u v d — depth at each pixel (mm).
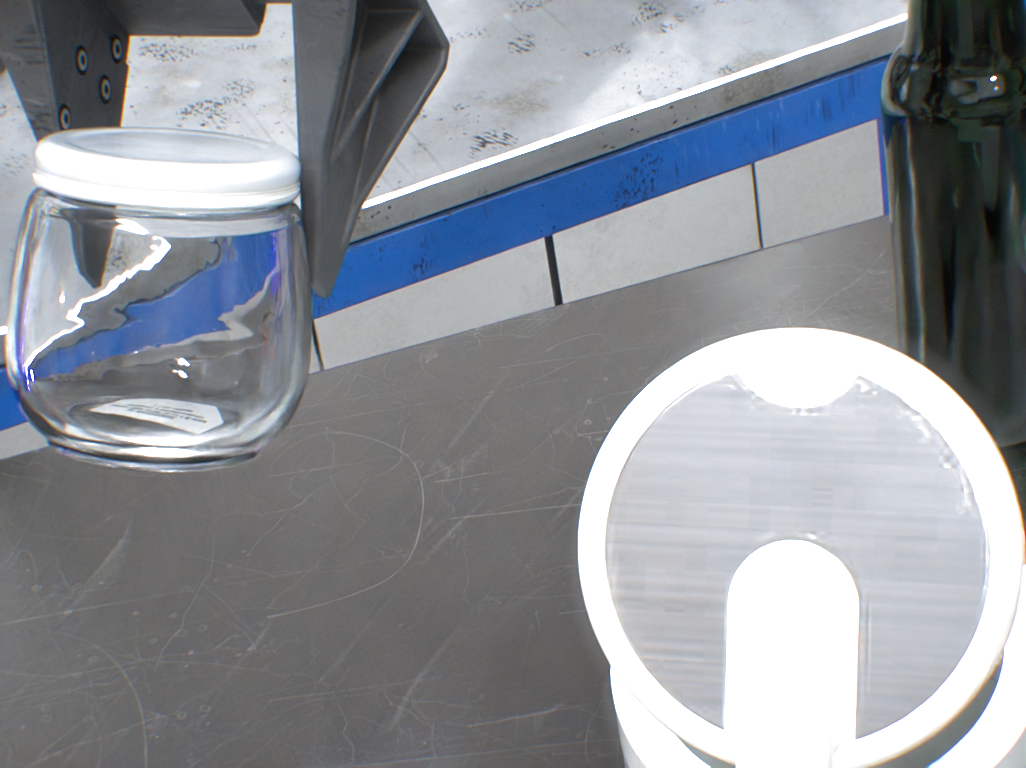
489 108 1195
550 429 1037
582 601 956
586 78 1204
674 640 607
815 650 597
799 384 597
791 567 597
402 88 789
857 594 596
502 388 1062
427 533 997
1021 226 941
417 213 1158
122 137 752
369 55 770
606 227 2503
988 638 589
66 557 1014
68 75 775
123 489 1042
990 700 689
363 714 924
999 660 652
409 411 1058
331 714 927
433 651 945
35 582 1004
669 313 1088
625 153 1188
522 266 2500
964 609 590
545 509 999
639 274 2539
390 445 1043
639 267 2535
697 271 1109
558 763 894
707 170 1210
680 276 1107
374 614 965
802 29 1214
